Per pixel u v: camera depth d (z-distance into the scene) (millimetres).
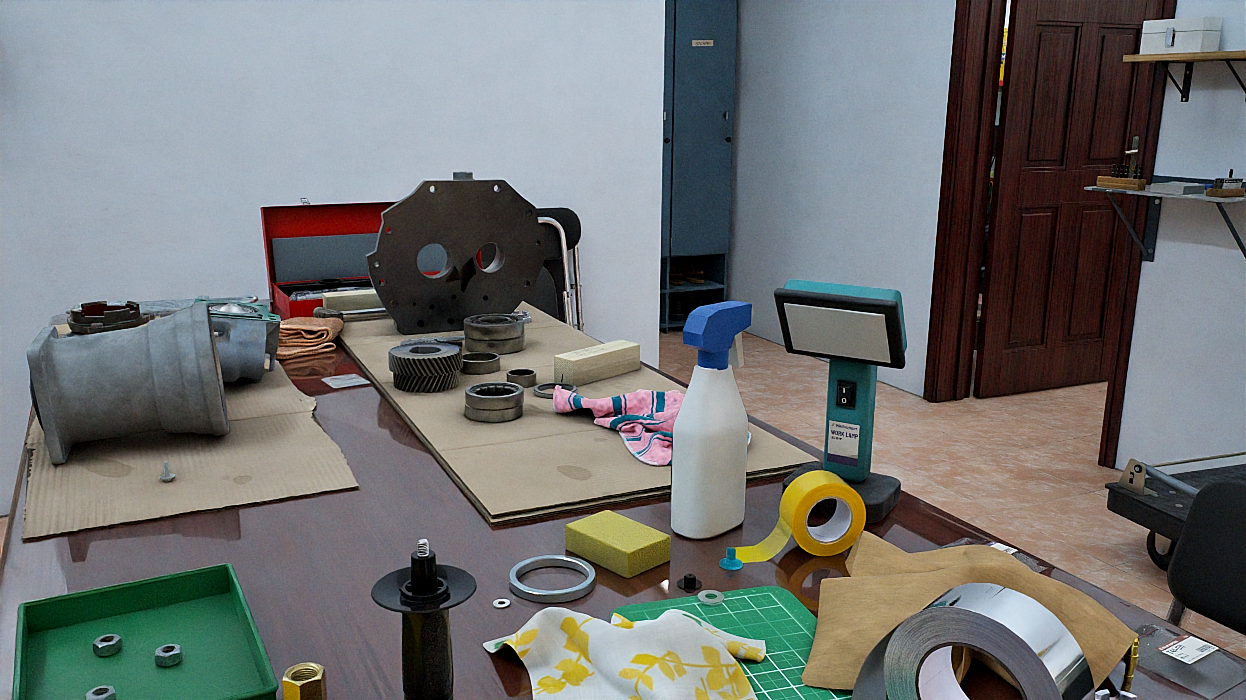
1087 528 3005
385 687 830
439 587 726
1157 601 2574
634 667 799
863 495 1162
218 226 3121
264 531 1124
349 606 961
